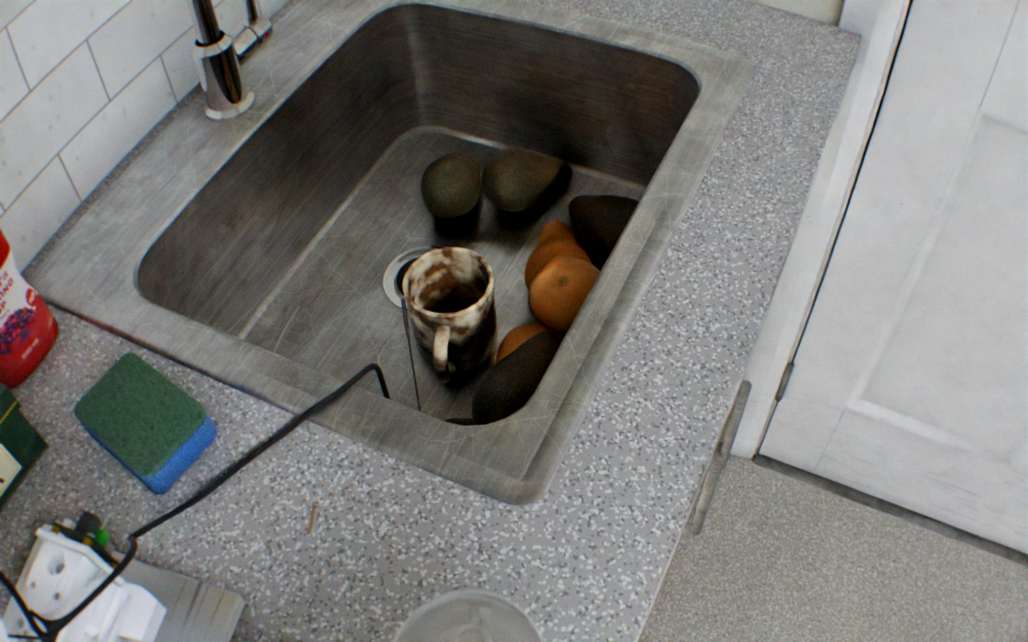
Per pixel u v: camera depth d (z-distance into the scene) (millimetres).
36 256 679
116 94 700
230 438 581
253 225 807
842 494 1581
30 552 529
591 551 541
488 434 583
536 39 860
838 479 1575
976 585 1480
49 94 619
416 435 582
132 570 512
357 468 570
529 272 821
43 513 545
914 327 1210
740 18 864
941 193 993
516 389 672
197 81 801
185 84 786
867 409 1389
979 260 1060
